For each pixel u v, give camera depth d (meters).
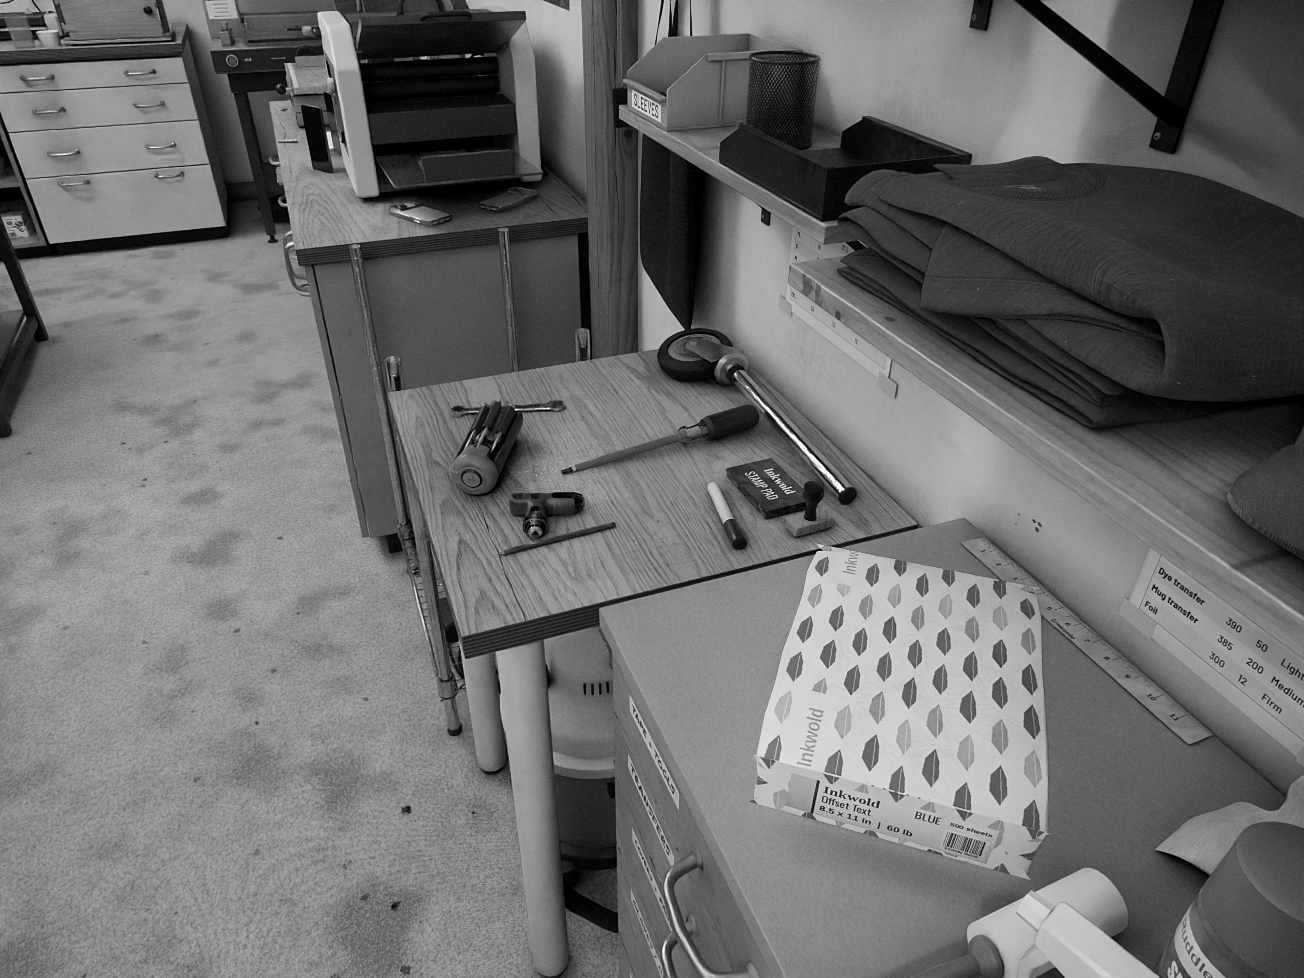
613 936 1.554
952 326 0.632
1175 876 0.671
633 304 2.036
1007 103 0.890
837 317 0.719
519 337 2.220
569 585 1.034
